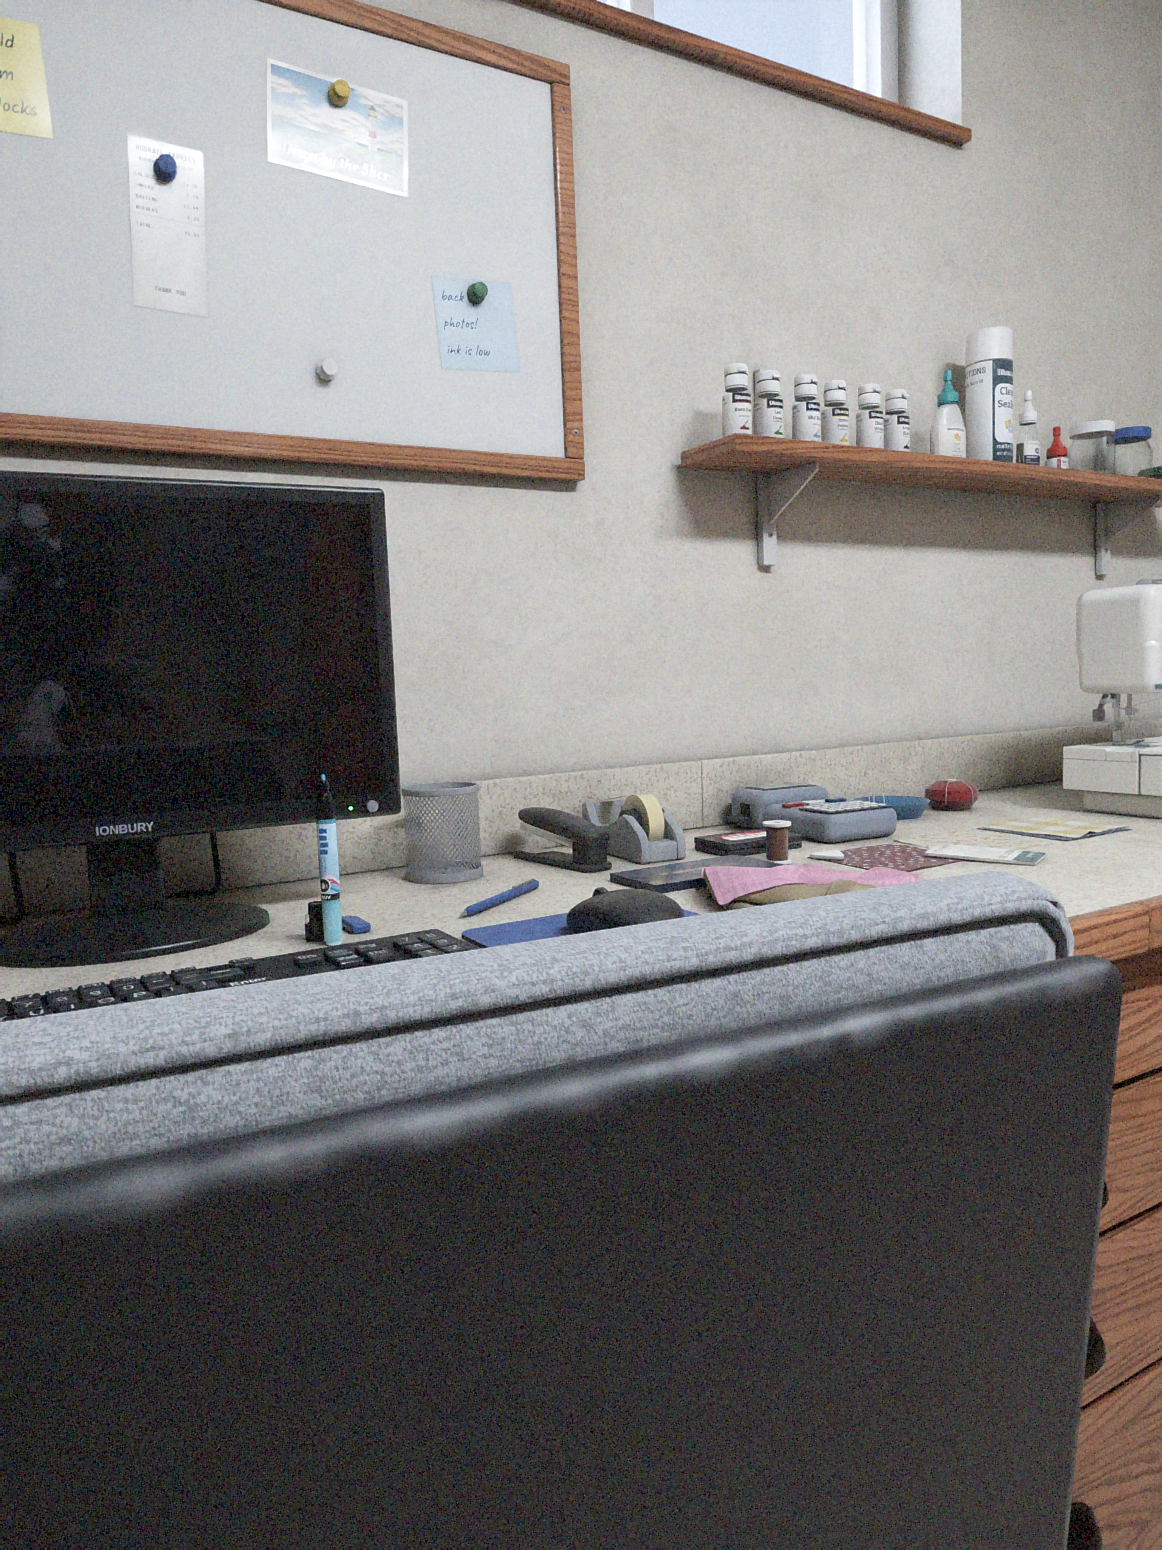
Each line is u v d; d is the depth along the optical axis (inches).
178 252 39.56
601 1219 9.21
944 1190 11.08
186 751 34.03
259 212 40.97
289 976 26.57
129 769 33.28
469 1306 8.77
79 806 32.68
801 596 57.11
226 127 40.15
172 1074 8.58
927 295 60.52
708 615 54.00
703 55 51.13
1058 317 66.55
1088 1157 12.05
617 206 49.73
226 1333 7.88
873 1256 10.77
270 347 41.52
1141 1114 35.86
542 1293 9.06
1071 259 66.84
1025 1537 12.73
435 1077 9.33
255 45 40.49
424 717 46.43
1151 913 33.32
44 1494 7.48
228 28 39.95
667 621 52.72
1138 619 50.61
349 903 38.47
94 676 32.63
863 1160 10.48
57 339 37.72
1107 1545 36.59
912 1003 10.74
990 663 65.33
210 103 39.80
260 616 34.81
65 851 38.80
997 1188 11.44
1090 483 61.34
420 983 9.56
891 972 11.64
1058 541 67.95
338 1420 8.41
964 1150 11.11
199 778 34.27
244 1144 7.98
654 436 51.62
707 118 52.01
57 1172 7.59
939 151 60.28
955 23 60.82
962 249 61.75
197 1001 9.03
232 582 34.33
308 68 41.56
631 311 50.49
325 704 36.01
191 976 26.20
